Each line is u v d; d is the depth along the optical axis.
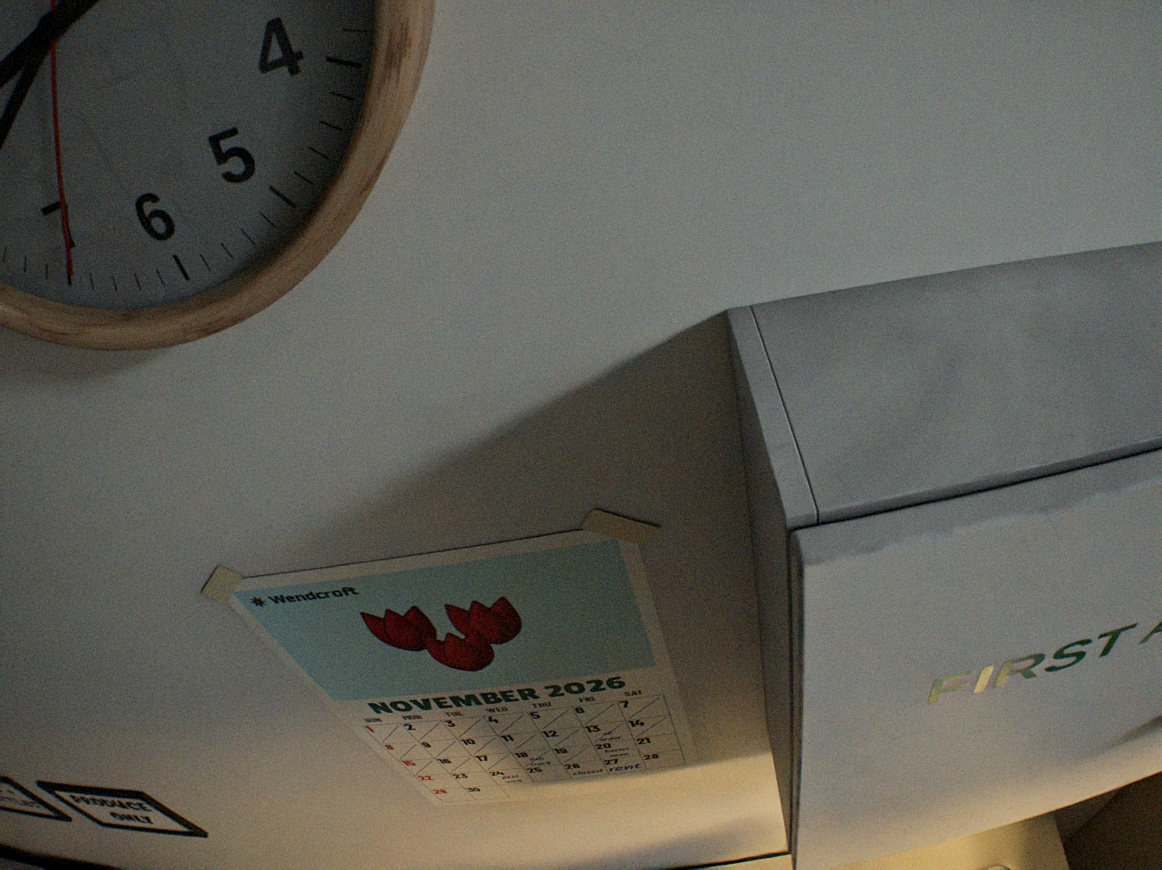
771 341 0.337
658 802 0.799
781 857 0.970
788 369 0.322
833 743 0.360
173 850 0.995
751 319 0.352
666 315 0.363
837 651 0.294
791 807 0.482
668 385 0.392
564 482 0.436
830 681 0.312
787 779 0.466
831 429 0.292
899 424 0.286
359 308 0.350
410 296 0.348
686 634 0.553
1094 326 0.302
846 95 0.291
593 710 0.626
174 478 0.421
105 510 0.438
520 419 0.403
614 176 0.314
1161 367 0.275
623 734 0.662
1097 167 0.311
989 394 0.287
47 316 0.291
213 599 0.505
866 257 0.345
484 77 0.281
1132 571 0.278
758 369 0.326
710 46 0.277
